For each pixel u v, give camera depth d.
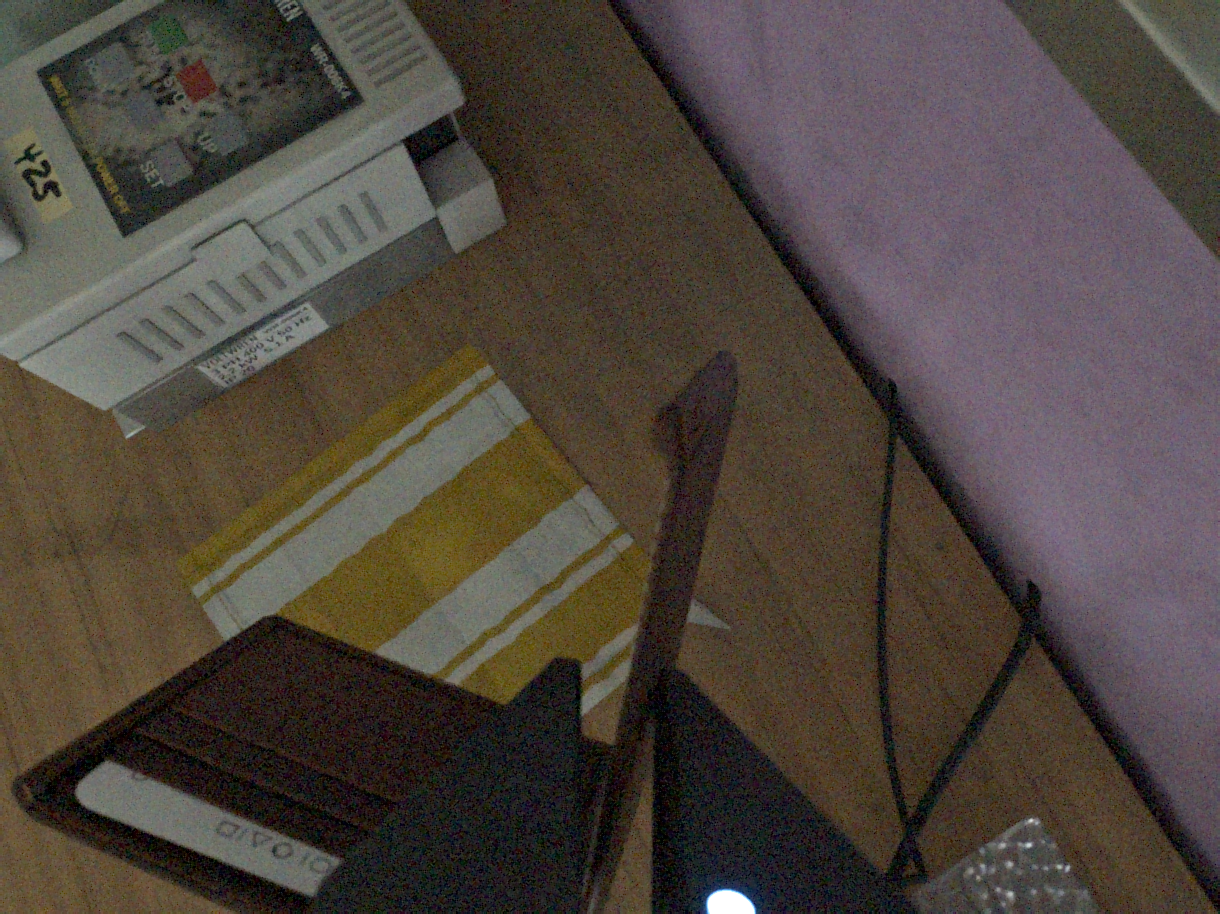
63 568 0.422
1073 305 0.275
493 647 0.400
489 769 0.107
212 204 0.339
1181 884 0.360
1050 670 0.385
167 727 0.156
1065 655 0.400
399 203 0.390
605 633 0.399
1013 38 0.242
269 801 0.147
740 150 0.457
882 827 0.372
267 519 0.422
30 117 0.354
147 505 0.428
